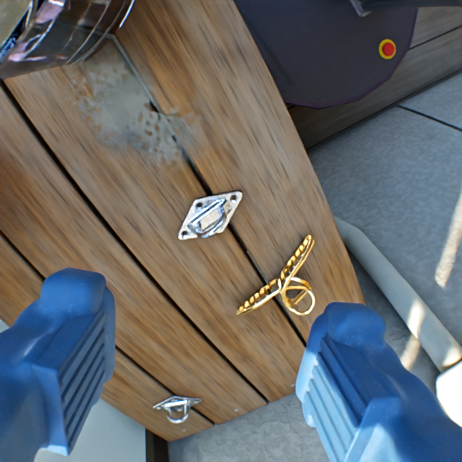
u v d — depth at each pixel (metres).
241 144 0.270
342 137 1.051
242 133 0.266
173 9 0.211
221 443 0.472
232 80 0.244
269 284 0.334
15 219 0.263
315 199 0.306
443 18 0.916
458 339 0.417
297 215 0.311
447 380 0.334
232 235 0.310
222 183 0.283
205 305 0.344
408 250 0.591
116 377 0.378
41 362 0.056
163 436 0.463
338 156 0.971
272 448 0.432
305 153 0.283
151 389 0.399
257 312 0.361
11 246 0.276
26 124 0.230
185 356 0.377
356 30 0.674
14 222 0.264
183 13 0.214
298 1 0.628
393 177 0.773
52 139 0.239
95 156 0.252
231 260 0.322
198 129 0.258
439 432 0.053
